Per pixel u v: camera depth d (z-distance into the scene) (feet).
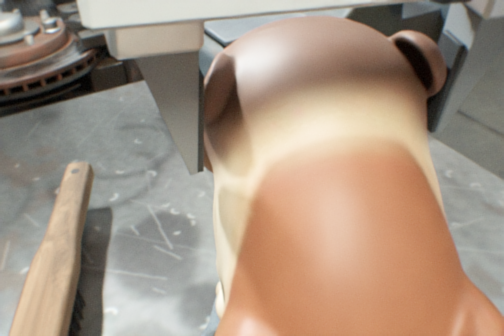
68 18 3.500
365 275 0.438
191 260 1.416
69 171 1.541
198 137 0.490
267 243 0.466
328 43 0.504
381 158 0.473
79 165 1.563
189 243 1.471
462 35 0.522
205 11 0.329
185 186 1.692
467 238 1.405
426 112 0.550
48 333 1.063
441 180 1.617
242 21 1.690
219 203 0.531
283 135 0.481
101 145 1.940
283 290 0.451
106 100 2.239
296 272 0.448
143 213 1.596
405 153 0.490
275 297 0.455
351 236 0.444
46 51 3.192
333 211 0.450
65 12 3.486
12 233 1.566
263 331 0.457
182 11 0.325
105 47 3.458
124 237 1.513
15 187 1.760
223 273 0.544
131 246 1.480
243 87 0.503
